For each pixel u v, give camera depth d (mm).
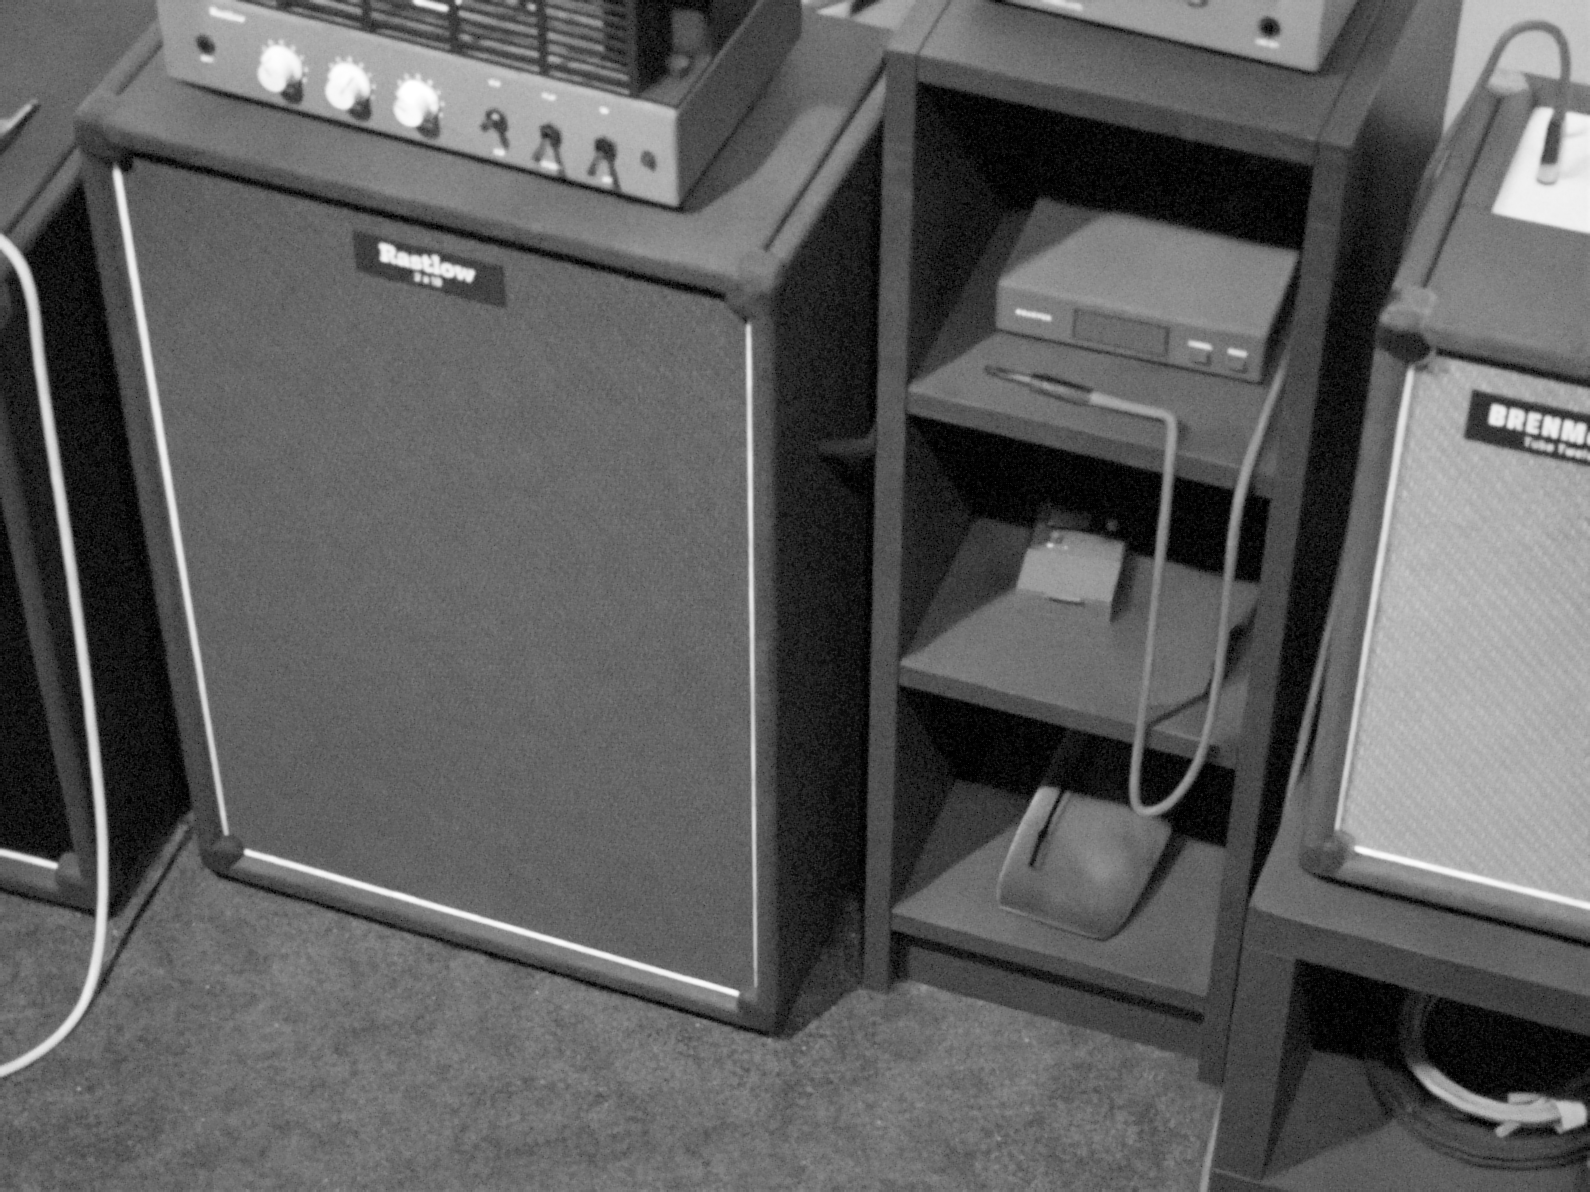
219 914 2804
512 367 2336
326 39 2227
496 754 2612
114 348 2436
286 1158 2654
